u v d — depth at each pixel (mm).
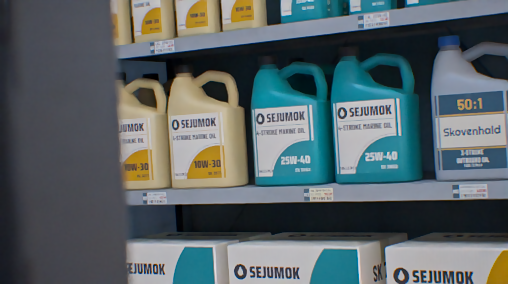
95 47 305
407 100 2080
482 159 1972
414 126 2097
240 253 2284
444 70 2019
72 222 293
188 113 2346
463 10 1945
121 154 314
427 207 2505
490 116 1959
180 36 2354
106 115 308
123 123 2450
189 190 2321
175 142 2373
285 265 2220
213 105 2319
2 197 278
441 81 2016
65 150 292
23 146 278
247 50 2756
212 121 2314
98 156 304
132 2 2437
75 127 296
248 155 2784
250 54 2765
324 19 2110
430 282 2036
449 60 2020
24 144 278
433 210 2497
